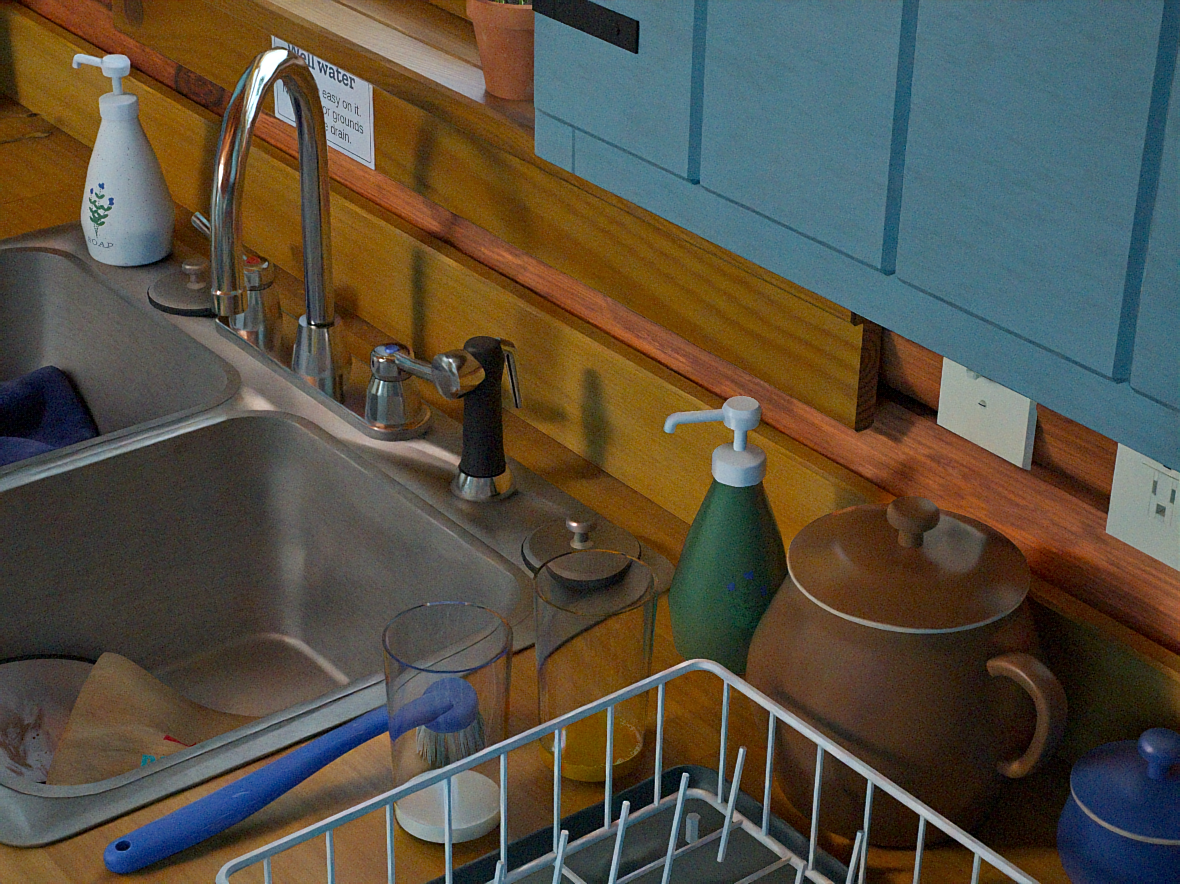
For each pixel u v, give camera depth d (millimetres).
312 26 1778
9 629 1677
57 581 1689
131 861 1264
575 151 1100
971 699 1244
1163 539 1266
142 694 1639
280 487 1762
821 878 1238
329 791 1339
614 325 1667
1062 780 1363
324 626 1772
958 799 1270
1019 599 1255
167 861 1280
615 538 1572
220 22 1958
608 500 1647
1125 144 803
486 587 1575
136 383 1937
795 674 1268
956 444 1441
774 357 1492
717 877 1272
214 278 1549
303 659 1792
